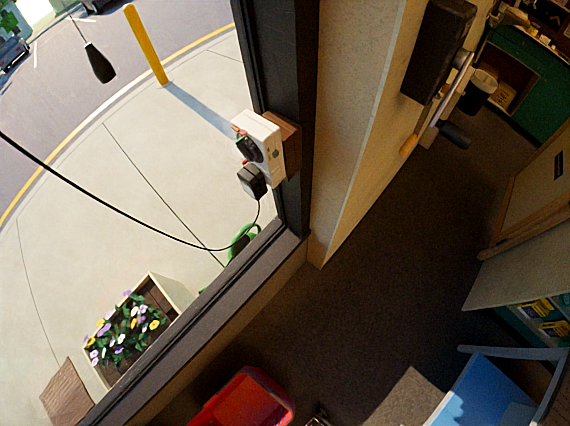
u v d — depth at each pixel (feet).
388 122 1.250
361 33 0.695
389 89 0.894
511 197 3.795
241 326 3.552
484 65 5.183
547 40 2.996
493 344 3.306
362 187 1.935
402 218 4.530
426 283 3.966
